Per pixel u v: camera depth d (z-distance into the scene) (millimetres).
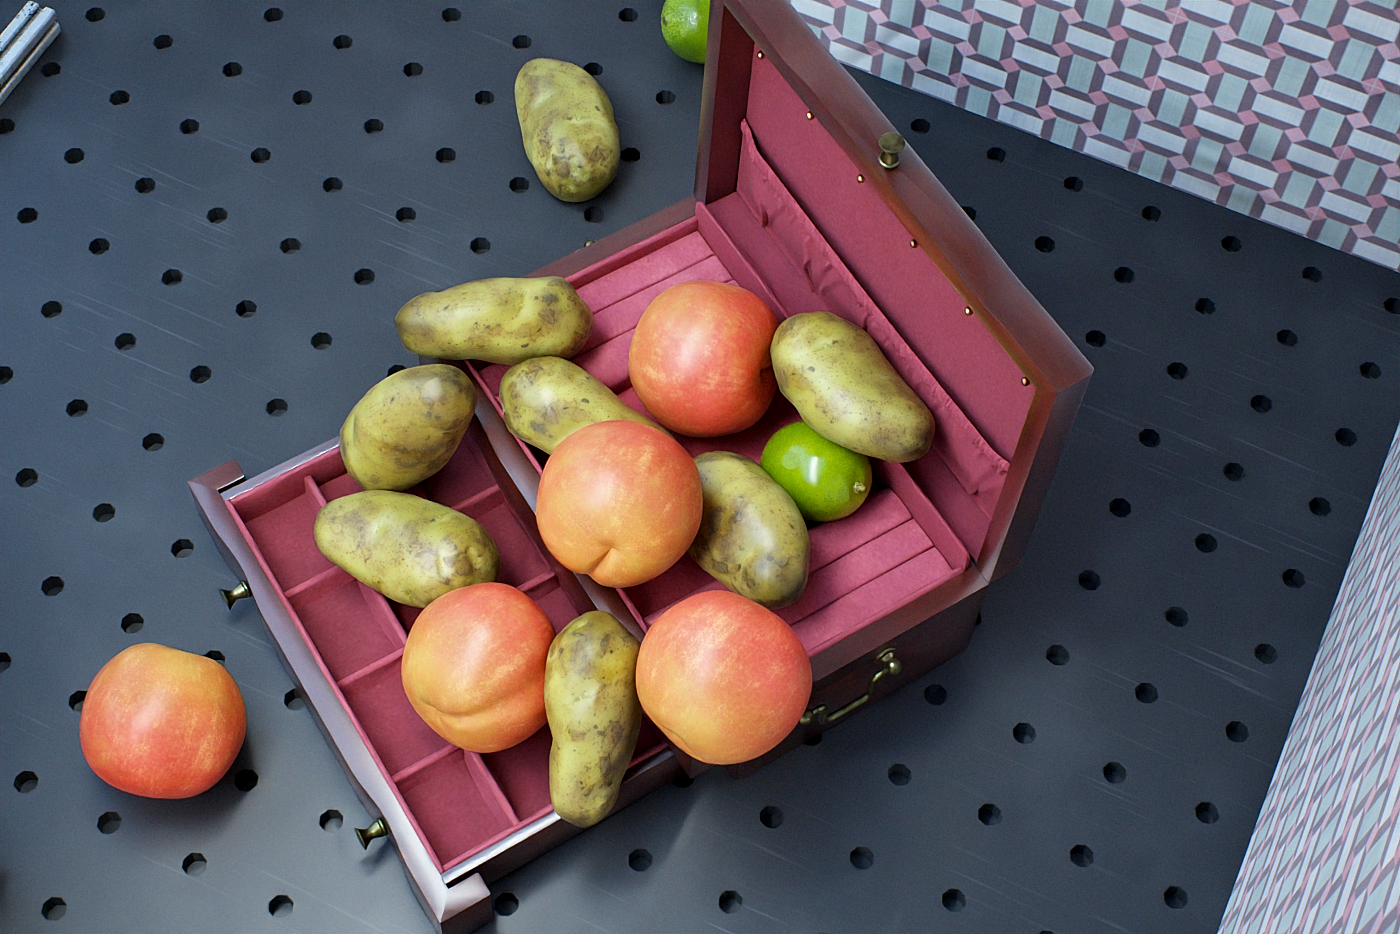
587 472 1061
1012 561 1115
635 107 1377
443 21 1409
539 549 1166
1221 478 1249
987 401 1081
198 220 1325
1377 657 952
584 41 1403
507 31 1406
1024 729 1176
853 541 1142
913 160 1032
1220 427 1266
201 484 1186
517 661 1068
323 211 1331
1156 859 1132
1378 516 1174
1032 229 1335
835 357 1112
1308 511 1239
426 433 1131
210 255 1312
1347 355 1293
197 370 1276
